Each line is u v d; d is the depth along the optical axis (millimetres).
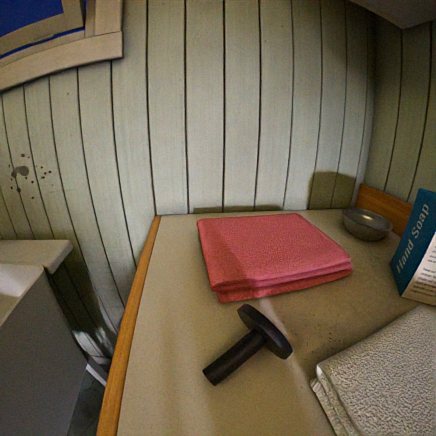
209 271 267
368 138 470
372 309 209
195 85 390
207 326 216
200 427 113
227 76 386
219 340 198
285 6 307
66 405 279
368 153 490
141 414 119
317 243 311
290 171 498
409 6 167
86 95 367
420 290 193
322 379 126
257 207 534
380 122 418
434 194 190
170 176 477
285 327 208
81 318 676
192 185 492
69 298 623
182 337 201
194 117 422
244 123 437
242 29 335
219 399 136
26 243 400
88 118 391
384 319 189
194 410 127
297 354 173
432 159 281
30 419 172
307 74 389
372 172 485
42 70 303
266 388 143
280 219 404
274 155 476
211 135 444
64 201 470
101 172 452
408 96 304
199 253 357
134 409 123
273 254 290
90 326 701
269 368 162
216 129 439
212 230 362
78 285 598
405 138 346
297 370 156
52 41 288
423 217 199
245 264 270
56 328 327
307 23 326
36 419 184
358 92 409
